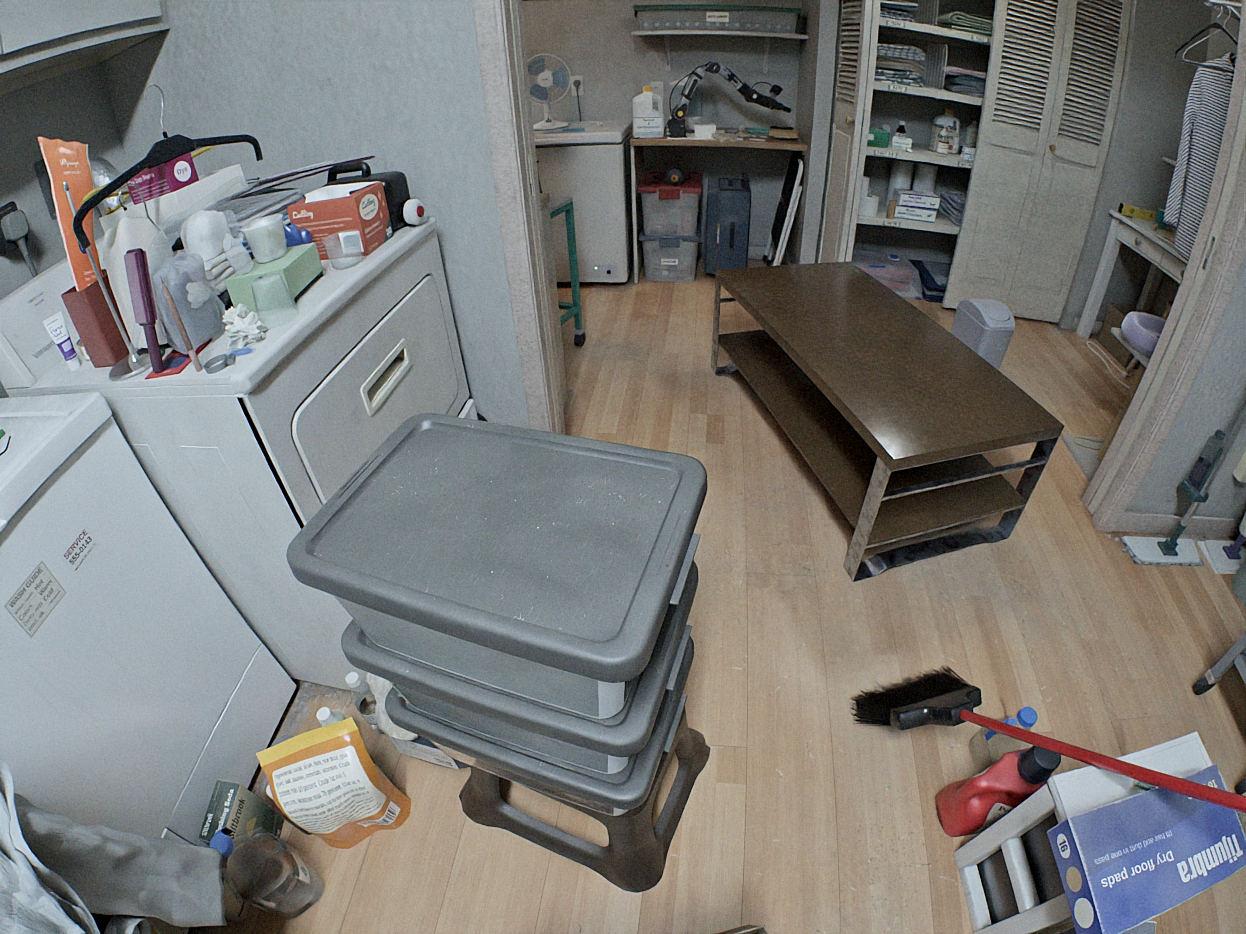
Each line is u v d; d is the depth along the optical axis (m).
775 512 1.798
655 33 2.472
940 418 1.394
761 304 1.916
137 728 0.835
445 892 1.011
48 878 0.356
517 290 1.424
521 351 1.539
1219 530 1.550
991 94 2.141
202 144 0.842
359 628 0.736
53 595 0.680
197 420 0.796
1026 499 1.548
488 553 0.608
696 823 1.114
